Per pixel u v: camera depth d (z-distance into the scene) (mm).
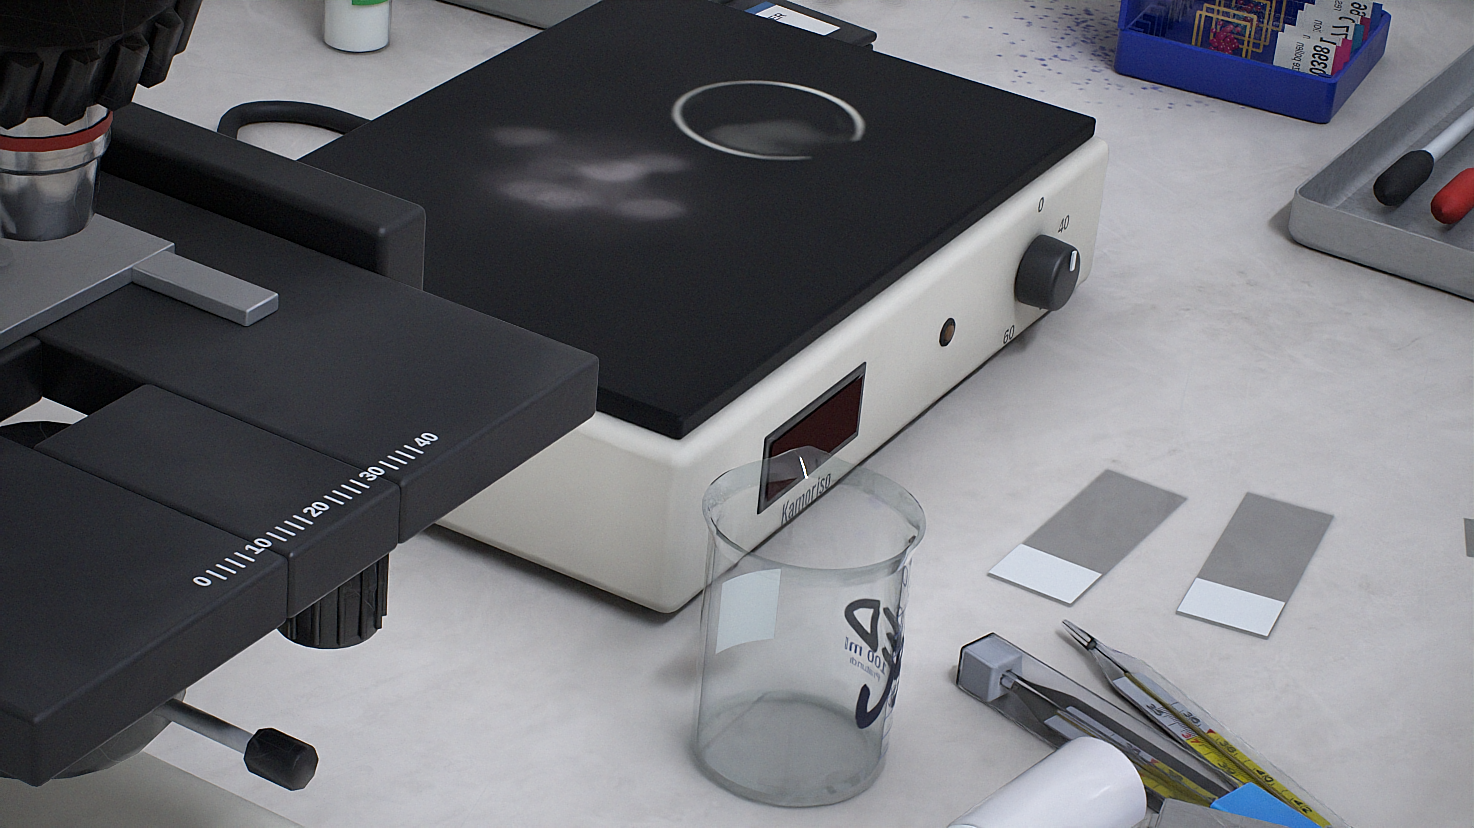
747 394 886
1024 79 1233
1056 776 792
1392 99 1246
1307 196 1135
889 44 1252
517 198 962
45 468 518
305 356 557
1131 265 1103
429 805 808
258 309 565
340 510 515
